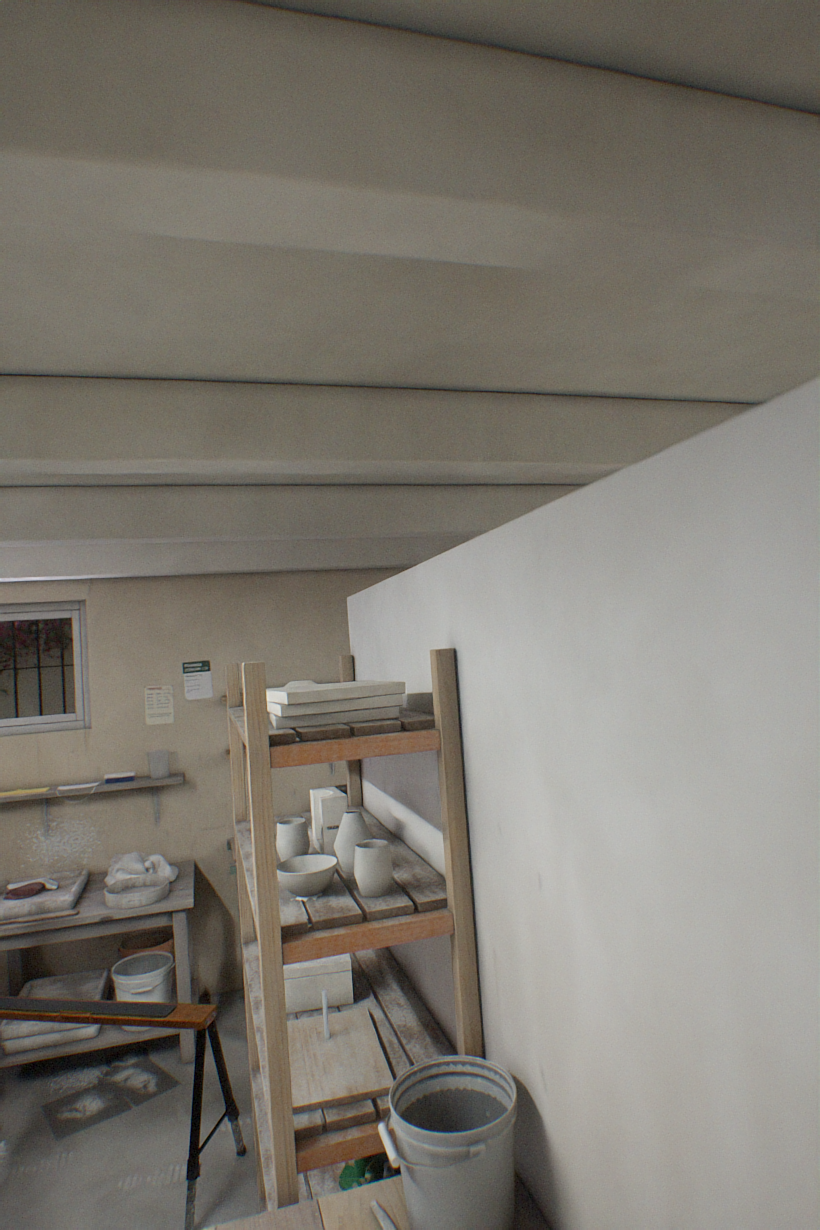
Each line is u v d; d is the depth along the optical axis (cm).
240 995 382.4
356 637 234.5
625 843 88.2
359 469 197.4
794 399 60.0
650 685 81.8
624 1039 90.3
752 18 82.3
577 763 98.8
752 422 64.7
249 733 130.7
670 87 91.3
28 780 369.1
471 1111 126.4
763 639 64.8
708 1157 75.1
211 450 178.8
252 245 122.7
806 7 81.1
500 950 129.0
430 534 318.1
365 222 83.9
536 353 178.1
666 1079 82.0
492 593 124.5
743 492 66.3
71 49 70.0
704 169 91.7
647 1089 85.8
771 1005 65.7
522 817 117.1
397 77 80.1
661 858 81.2
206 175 73.6
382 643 201.5
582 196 85.9
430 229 86.3
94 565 372.7
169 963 329.8
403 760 186.3
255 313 147.2
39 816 369.2
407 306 149.0
